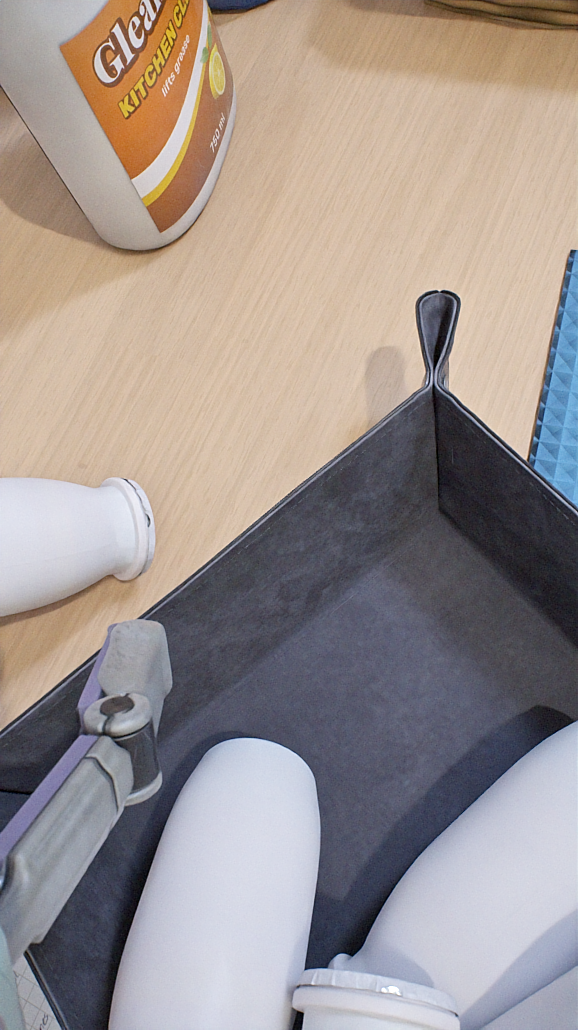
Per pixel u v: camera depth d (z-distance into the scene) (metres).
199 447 0.308
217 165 0.349
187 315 0.333
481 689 0.251
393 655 0.261
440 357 0.239
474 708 0.249
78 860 0.121
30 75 0.266
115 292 0.346
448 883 0.197
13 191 0.383
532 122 0.331
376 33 0.369
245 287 0.332
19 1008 0.093
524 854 0.191
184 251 0.346
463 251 0.315
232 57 0.384
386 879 0.237
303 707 0.261
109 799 0.131
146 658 0.165
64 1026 0.191
